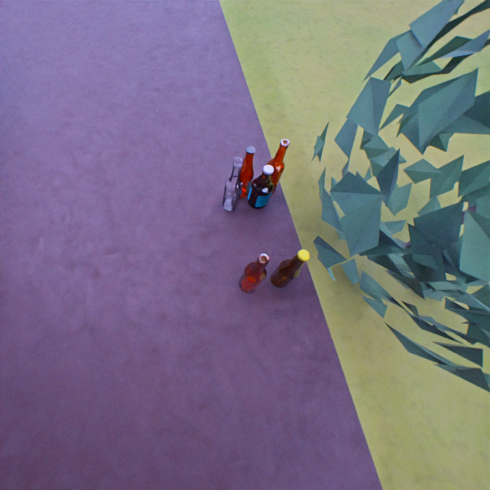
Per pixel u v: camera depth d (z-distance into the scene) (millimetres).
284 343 759
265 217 940
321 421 677
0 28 1499
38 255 889
